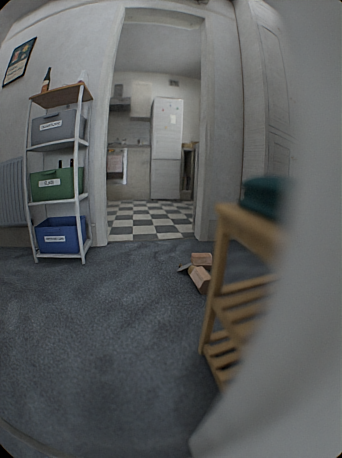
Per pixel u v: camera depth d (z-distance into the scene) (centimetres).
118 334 55.5
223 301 39.1
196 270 86.8
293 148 6.5
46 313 55.0
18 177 88.2
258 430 5.6
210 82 109.8
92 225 119.4
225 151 130.8
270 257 22.7
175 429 25.5
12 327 39.3
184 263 110.0
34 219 105.7
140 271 98.2
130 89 288.6
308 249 5.6
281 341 6.5
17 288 61.5
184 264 108.8
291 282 6.5
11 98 66.9
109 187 284.1
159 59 237.0
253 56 91.1
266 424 5.2
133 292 80.1
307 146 5.1
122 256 113.3
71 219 112.0
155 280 91.1
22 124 80.8
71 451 11.1
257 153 115.2
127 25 133.0
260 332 8.3
